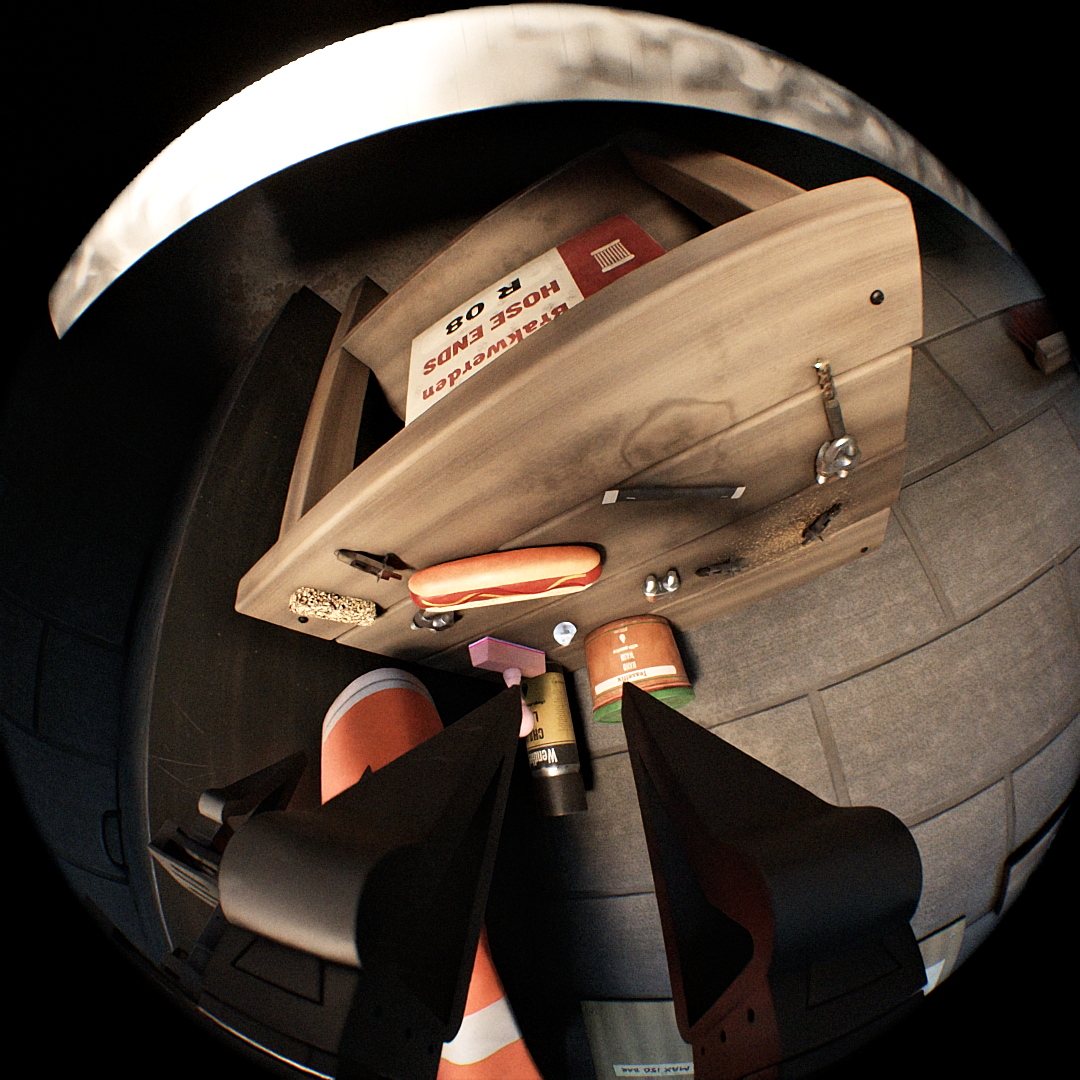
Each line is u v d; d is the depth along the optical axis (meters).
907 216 0.116
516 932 0.493
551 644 0.532
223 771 0.308
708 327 0.188
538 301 0.433
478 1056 0.194
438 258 0.462
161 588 0.372
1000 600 0.350
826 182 0.537
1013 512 0.353
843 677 0.451
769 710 0.486
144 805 0.236
